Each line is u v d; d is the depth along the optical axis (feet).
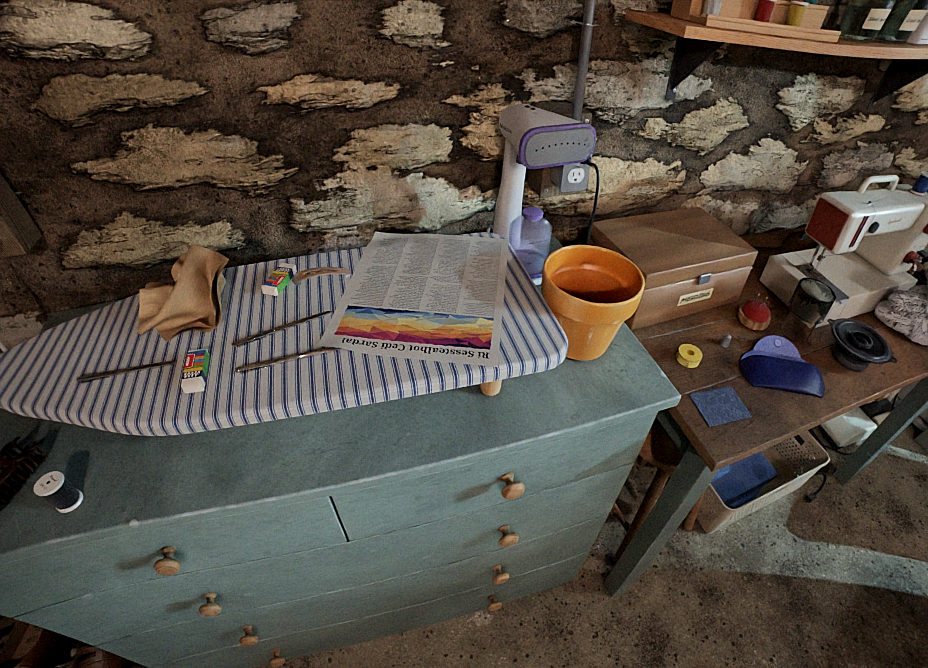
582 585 4.092
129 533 1.614
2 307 2.558
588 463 2.439
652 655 3.599
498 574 2.948
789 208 4.319
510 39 2.640
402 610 3.085
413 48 2.475
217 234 2.767
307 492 1.778
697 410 2.532
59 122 2.070
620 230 3.089
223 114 2.376
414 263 2.359
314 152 2.707
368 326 2.007
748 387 2.667
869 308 3.228
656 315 3.004
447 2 2.389
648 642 3.684
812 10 2.490
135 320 1.972
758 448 2.364
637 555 3.445
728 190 3.921
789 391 2.641
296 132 2.596
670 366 2.780
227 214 2.772
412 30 2.393
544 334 2.017
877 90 3.466
